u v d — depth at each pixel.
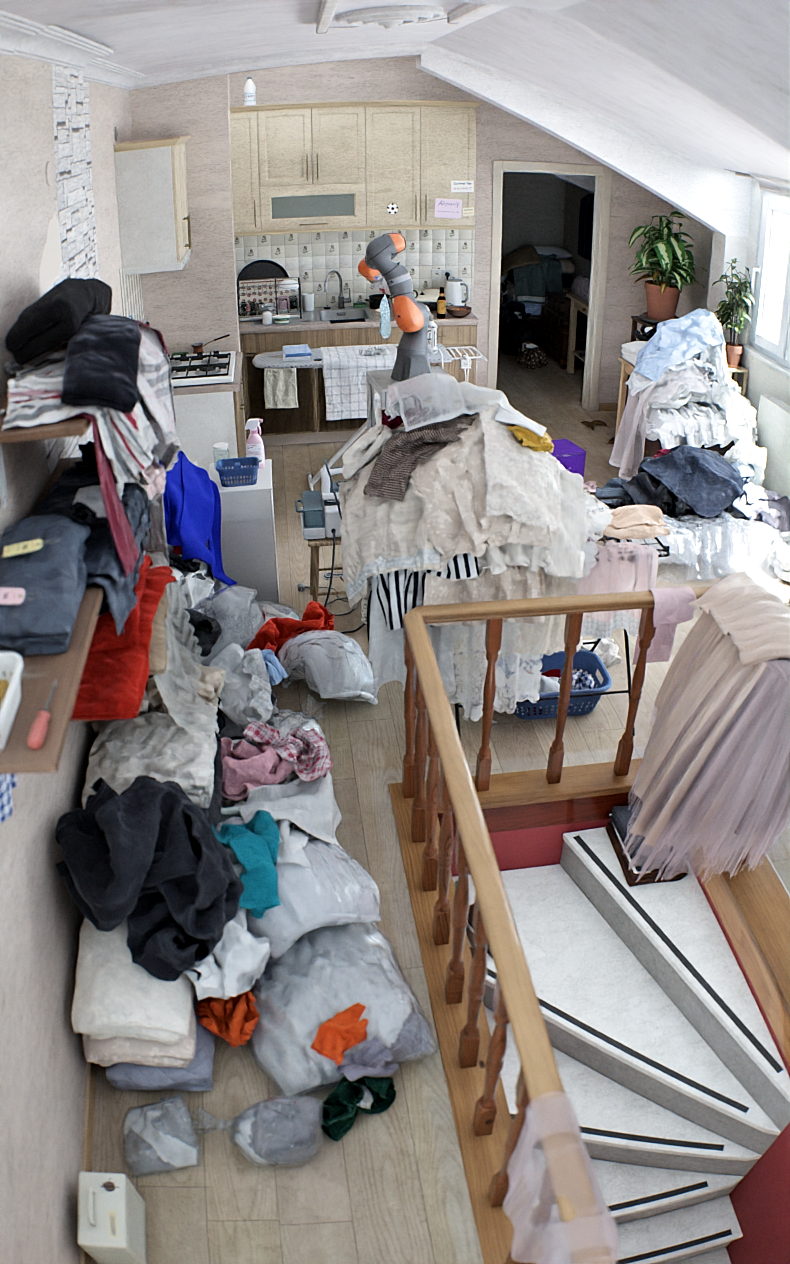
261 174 5.737
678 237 5.933
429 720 2.575
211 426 4.966
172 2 1.815
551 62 3.790
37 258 2.411
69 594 1.789
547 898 3.425
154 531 2.986
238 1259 1.807
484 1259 1.809
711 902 3.089
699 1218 2.642
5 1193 1.400
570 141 5.003
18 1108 1.634
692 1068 2.692
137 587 2.469
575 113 4.889
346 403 5.436
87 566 2.007
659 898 3.145
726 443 5.311
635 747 3.599
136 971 2.193
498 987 1.787
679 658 3.001
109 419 1.991
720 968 2.839
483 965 2.098
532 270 8.782
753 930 2.731
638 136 4.972
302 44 4.015
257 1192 2.000
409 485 3.075
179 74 4.499
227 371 4.887
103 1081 2.284
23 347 2.008
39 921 2.082
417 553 3.038
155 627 2.459
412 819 3.127
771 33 1.395
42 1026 1.943
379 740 3.672
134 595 2.163
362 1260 1.821
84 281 2.224
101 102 3.724
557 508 3.067
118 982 2.145
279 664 3.560
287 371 6.203
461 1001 2.556
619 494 5.171
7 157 2.027
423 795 3.069
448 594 3.121
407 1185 2.028
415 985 2.629
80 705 2.164
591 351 7.022
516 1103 1.650
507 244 9.188
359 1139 2.159
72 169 2.795
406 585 3.135
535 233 9.149
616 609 3.024
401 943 2.776
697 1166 2.643
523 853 3.533
